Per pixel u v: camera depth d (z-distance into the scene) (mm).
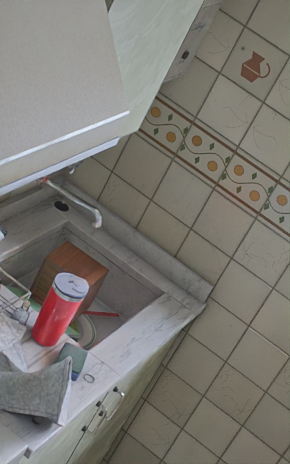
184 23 2293
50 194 3172
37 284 2932
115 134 1930
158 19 2143
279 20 2761
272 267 2982
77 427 2707
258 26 2792
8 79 1601
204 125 2949
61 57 1737
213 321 3122
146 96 2381
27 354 2549
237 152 2926
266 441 3161
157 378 3277
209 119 2936
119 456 3436
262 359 3084
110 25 1951
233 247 3019
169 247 3117
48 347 2607
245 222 2979
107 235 3167
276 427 3131
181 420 3281
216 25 2845
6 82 1596
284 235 2936
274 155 2879
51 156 1724
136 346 2777
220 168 2965
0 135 1571
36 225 3034
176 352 3215
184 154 3004
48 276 2904
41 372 2306
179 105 2968
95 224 2810
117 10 1935
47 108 1688
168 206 3077
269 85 2826
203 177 2998
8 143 1587
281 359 3055
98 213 2802
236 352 3117
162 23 2177
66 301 2519
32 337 2610
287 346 3034
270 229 2952
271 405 3117
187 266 3108
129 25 2030
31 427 2350
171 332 2903
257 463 3199
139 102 2365
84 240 3136
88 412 2708
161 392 3284
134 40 2102
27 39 1655
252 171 2923
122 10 1955
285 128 2842
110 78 1872
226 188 2974
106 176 3145
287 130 2841
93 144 1862
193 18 2323
